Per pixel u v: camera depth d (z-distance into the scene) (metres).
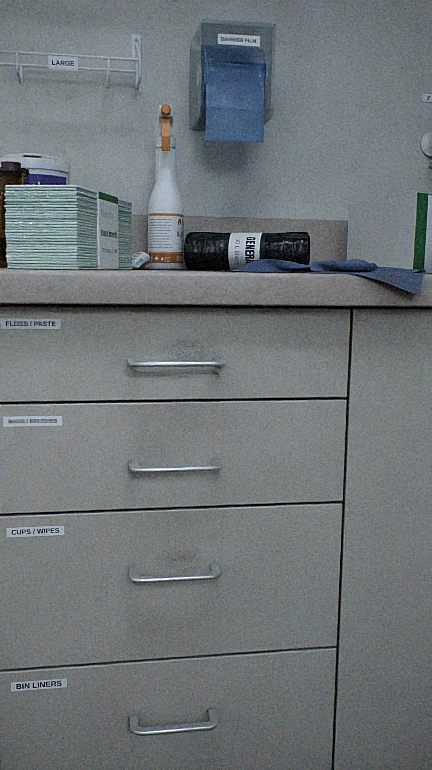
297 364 0.934
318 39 1.405
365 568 0.992
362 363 0.947
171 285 0.865
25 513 0.915
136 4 1.343
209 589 0.960
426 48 1.441
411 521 0.993
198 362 0.875
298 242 1.248
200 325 0.906
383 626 1.010
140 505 0.928
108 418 0.905
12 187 0.863
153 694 0.970
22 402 0.899
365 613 1.002
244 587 0.968
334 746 1.028
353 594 0.995
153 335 0.899
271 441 0.944
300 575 0.978
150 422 0.914
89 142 1.366
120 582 0.939
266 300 0.886
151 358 0.902
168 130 1.239
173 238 1.265
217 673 0.980
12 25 1.315
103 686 0.957
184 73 1.375
